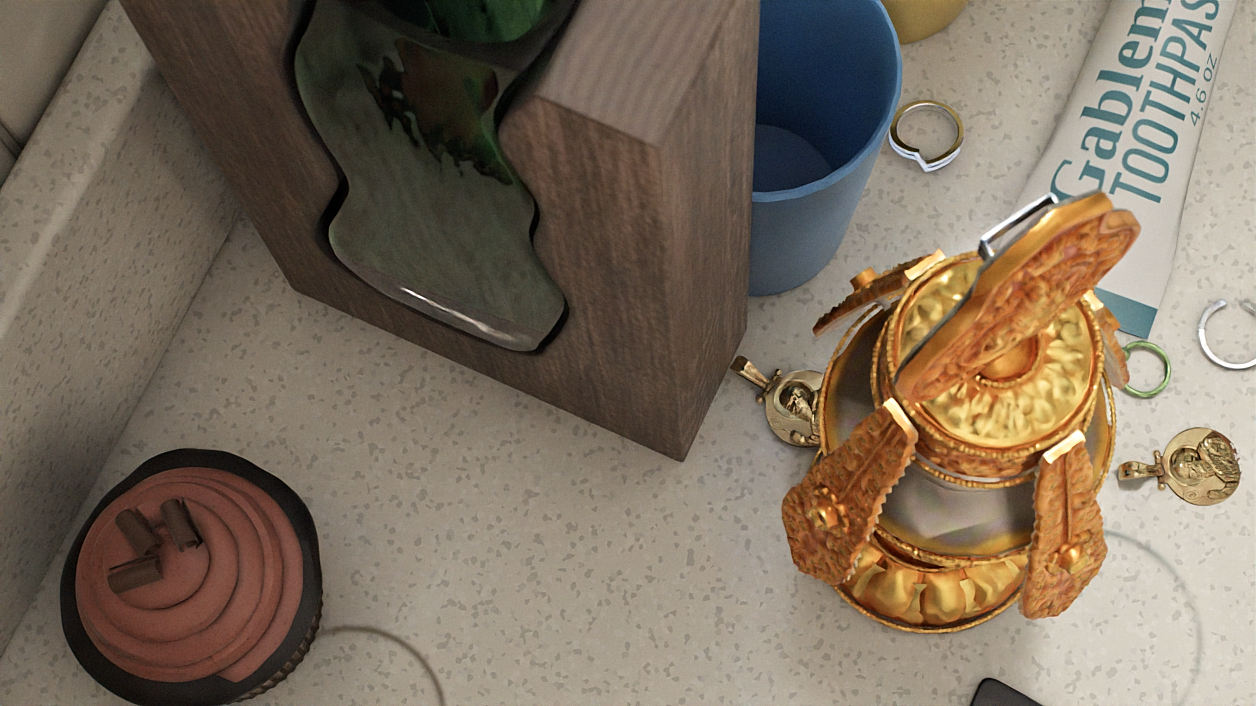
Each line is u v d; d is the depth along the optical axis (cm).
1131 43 52.7
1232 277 53.6
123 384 51.0
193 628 45.4
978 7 55.6
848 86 49.9
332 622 51.1
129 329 49.9
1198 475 52.0
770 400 52.4
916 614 50.5
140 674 46.5
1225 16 53.0
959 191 54.2
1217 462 52.2
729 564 51.5
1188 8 52.4
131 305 49.5
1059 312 38.4
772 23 49.5
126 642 45.8
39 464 48.1
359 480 52.0
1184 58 52.6
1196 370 52.9
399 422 52.4
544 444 52.3
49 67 45.1
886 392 40.1
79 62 45.2
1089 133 53.0
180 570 45.2
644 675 50.8
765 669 50.8
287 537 47.6
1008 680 50.8
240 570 46.1
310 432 52.4
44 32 44.3
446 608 51.2
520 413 52.5
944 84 55.0
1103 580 51.4
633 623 51.1
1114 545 51.7
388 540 51.6
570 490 52.0
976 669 50.8
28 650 50.9
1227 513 51.9
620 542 51.6
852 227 53.9
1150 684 50.7
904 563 50.0
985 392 38.6
